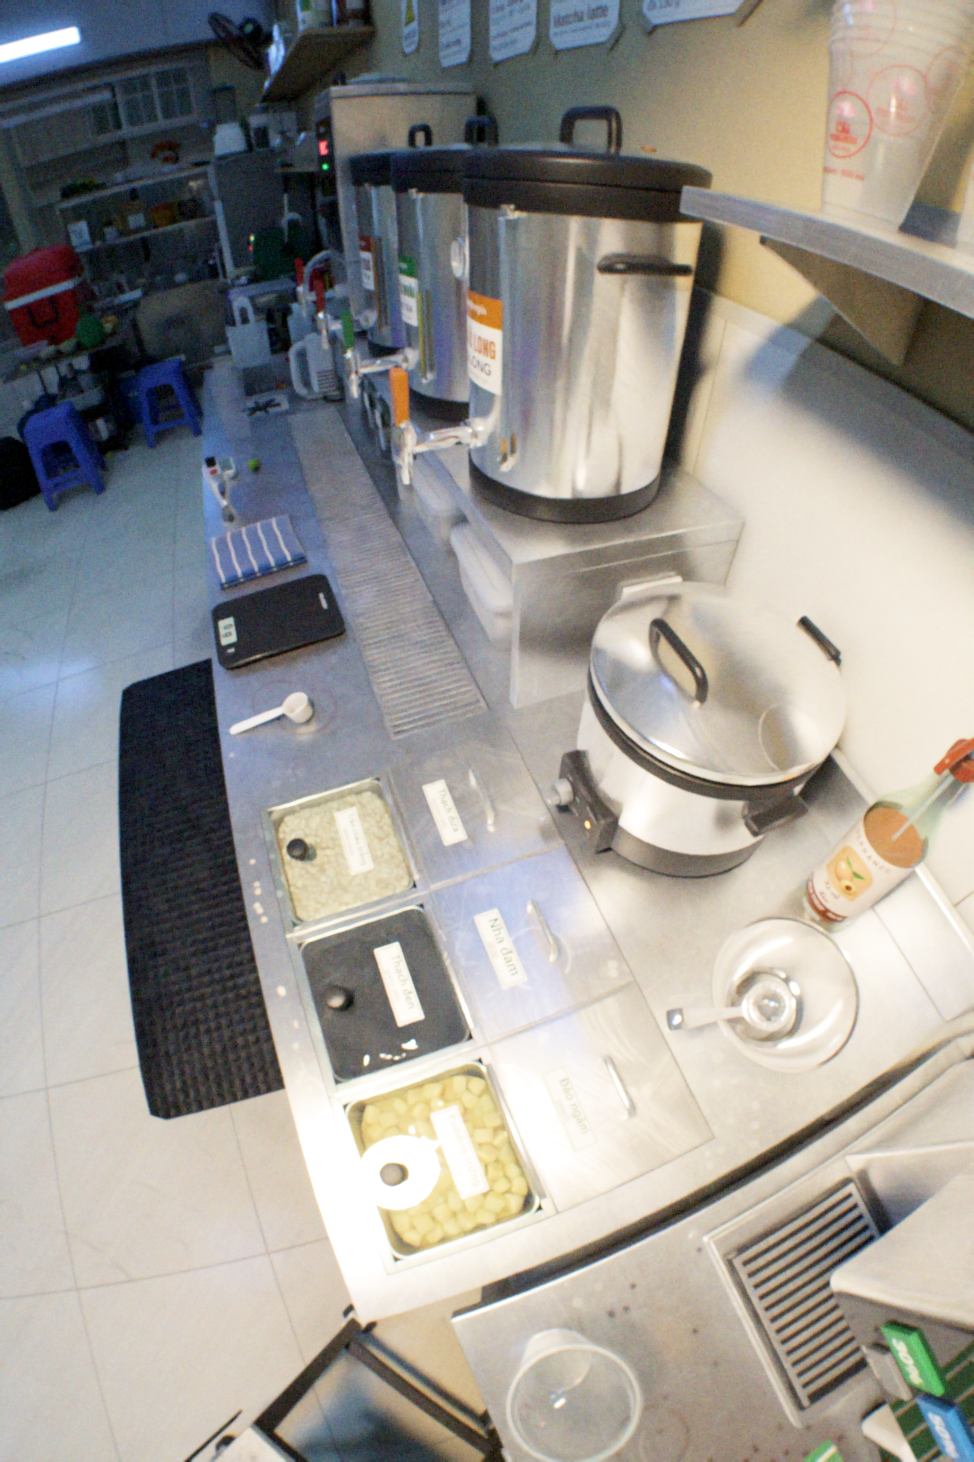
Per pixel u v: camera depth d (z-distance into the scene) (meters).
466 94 0.803
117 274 2.988
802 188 0.423
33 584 2.415
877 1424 0.295
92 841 1.627
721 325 0.601
